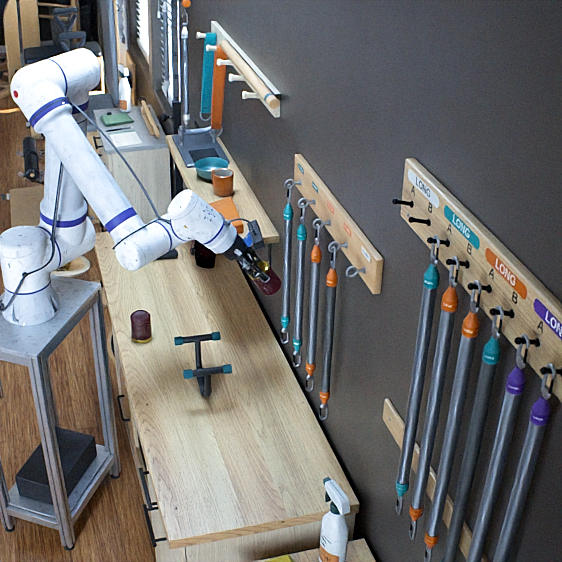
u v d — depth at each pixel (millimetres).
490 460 1572
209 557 2262
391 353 1986
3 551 3196
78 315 2988
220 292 3155
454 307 1544
